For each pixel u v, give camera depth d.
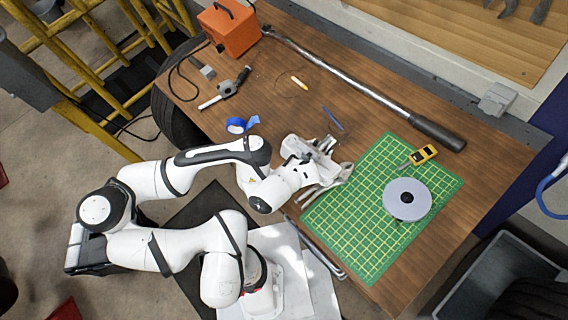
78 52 3.321
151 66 2.962
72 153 2.664
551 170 1.049
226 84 1.314
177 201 2.239
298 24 1.501
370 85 1.253
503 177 0.987
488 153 1.032
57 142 2.762
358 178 1.080
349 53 1.352
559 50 0.761
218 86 1.316
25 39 3.654
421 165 1.056
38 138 2.835
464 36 0.926
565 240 1.237
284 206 1.091
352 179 1.083
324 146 1.022
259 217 2.057
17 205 2.524
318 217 1.046
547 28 0.747
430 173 1.037
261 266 1.004
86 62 3.212
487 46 0.893
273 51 1.452
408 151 1.088
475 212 0.957
